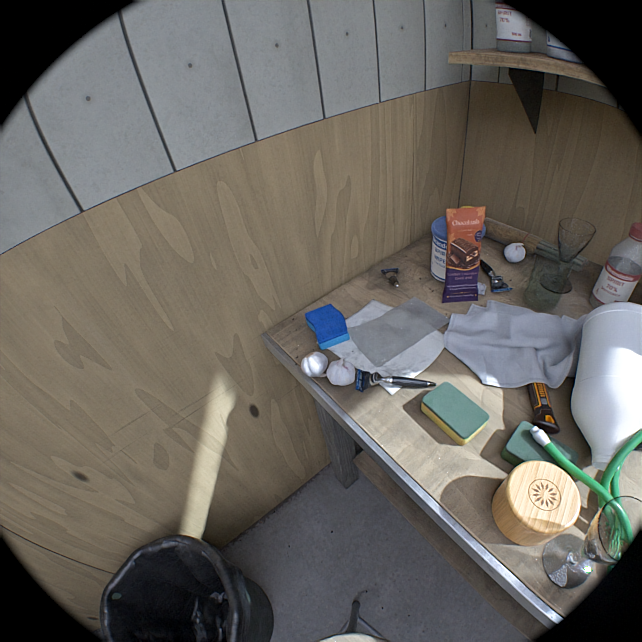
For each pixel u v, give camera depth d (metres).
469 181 0.903
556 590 0.325
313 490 1.291
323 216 0.688
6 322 0.421
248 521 1.194
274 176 0.574
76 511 0.667
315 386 0.600
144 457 0.719
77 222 0.424
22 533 0.594
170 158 0.459
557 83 0.587
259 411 0.893
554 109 0.625
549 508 0.339
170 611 0.899
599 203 0.656
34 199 0.375
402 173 0.764
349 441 1.043
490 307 0.638
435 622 0.917
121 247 0.479
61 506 0.635
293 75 0.498
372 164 0.695
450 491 0.438
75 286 0.463
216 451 0.867
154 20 0.348
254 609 0.826
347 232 0.754
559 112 0.620
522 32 0.490
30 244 0.398
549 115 0.641
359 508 1.217
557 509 0.336
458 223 0.618
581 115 0.586
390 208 0.801
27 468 0.544
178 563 0.860
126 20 0.327
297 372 0.631
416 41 0.593
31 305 0.434
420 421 0.520
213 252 0.578
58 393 0.523
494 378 0.548
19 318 0.431
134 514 0.792
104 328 0.523
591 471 0.416
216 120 0.468
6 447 0.499
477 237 0.624
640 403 0.360
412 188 0.814
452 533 0.414
